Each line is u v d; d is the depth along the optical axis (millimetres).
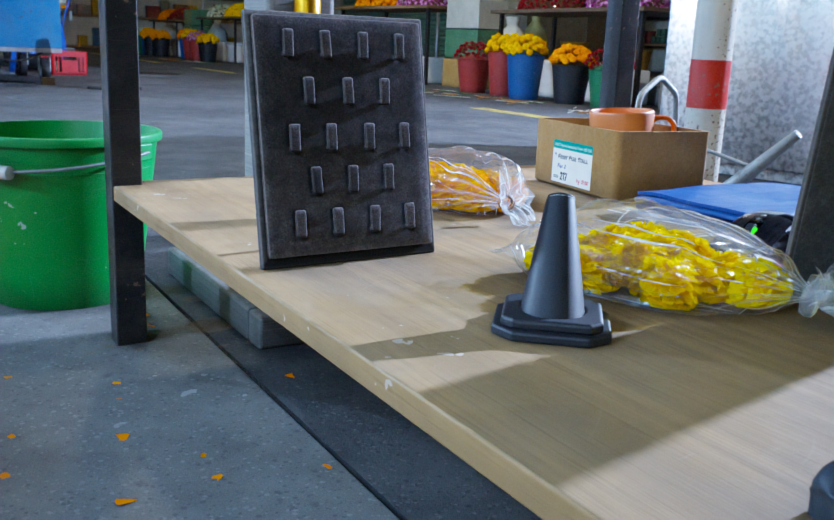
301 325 585
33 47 6093
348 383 1001
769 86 2760
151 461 798
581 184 1125
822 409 462
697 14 2028
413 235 759
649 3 6362
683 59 2956
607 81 1420
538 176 1220
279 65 689
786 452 410
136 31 1019
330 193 715
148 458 804
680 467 390
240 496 744
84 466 784
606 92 1424
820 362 534
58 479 759
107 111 1029
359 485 771
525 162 3025
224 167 2617
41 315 1192
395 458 825
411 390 466
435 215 946
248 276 673
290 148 691
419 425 460
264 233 691
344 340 538
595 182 1098
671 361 525
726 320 612
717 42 2004
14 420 870
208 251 749
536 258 581
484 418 433
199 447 829
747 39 2791
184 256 1365
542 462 390
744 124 2834
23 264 1191
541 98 7074
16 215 1167
